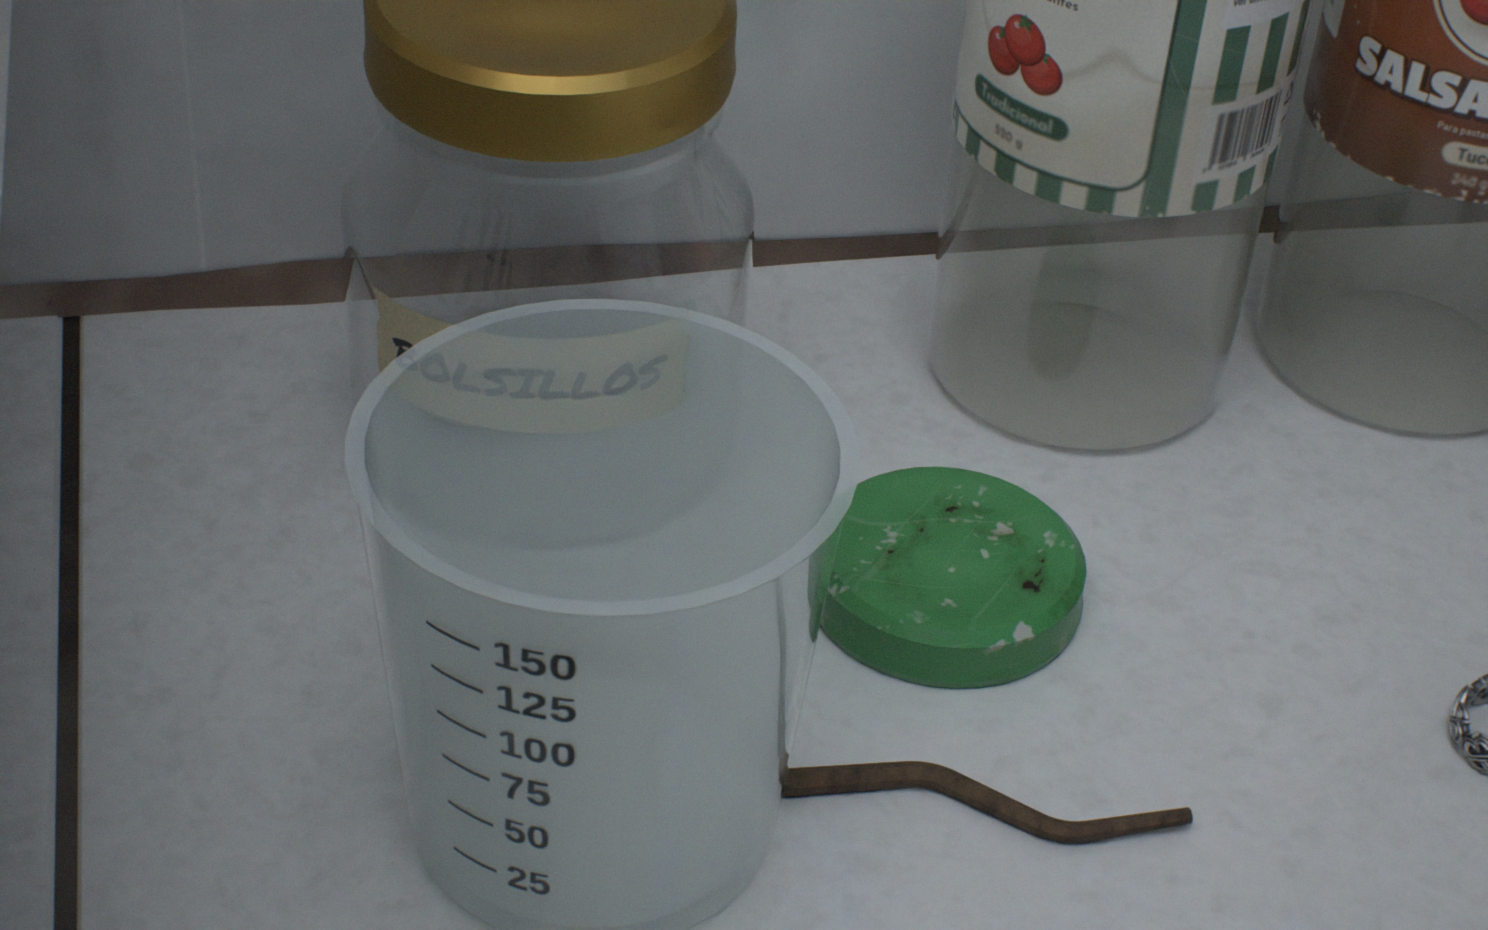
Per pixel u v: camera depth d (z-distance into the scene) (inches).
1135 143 16.21
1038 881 14.55
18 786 14.63
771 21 18.44
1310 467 17.96
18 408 17.54
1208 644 16.33
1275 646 16.36
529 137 14.88
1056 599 15.92
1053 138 16.38
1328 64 17.38
